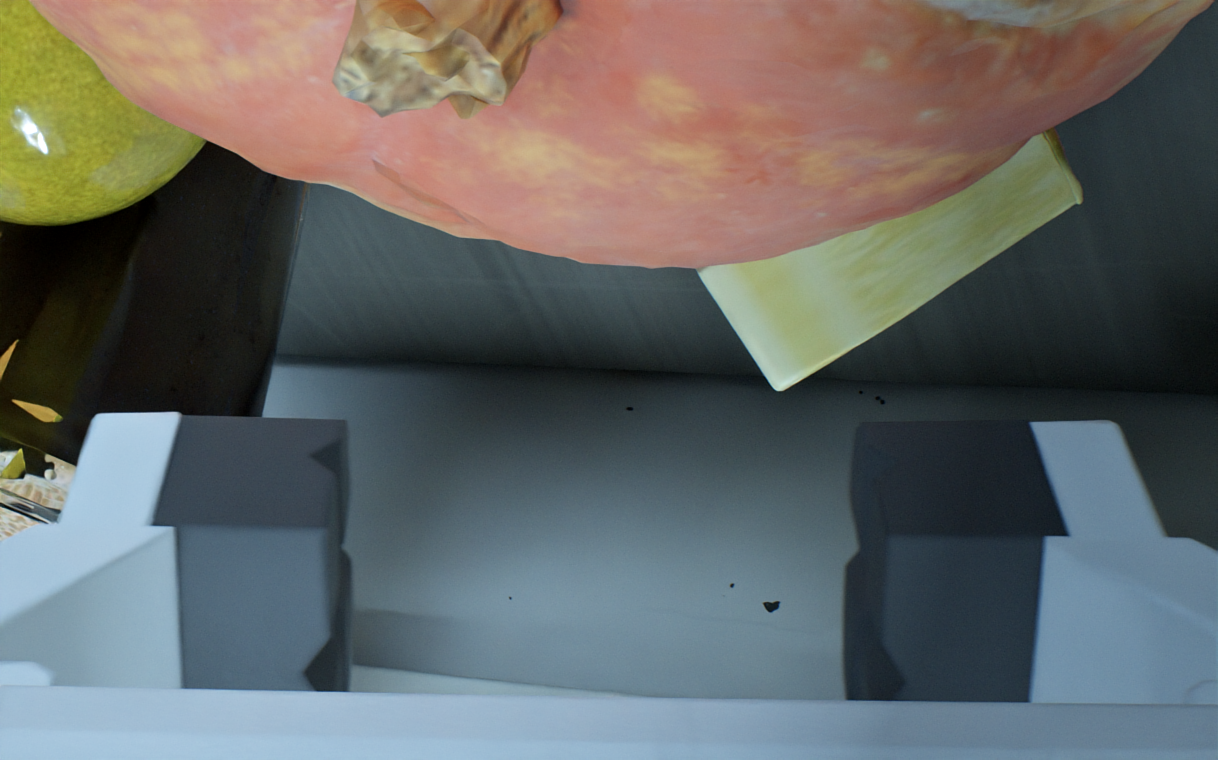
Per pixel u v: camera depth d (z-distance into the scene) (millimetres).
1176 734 113
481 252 576
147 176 478
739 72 335
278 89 369
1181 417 540
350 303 609
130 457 162
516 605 581
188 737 116
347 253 593
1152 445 540
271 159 389
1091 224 501
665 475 584
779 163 354
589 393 604
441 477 608
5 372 488
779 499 569
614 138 355
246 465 161
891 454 158
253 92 372
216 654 157
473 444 609
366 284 600
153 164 476
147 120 468
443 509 603
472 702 119
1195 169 479
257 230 525
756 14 325
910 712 116
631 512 582
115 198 480
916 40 327
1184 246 497
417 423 619
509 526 593
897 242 450
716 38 331
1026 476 154
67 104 461
